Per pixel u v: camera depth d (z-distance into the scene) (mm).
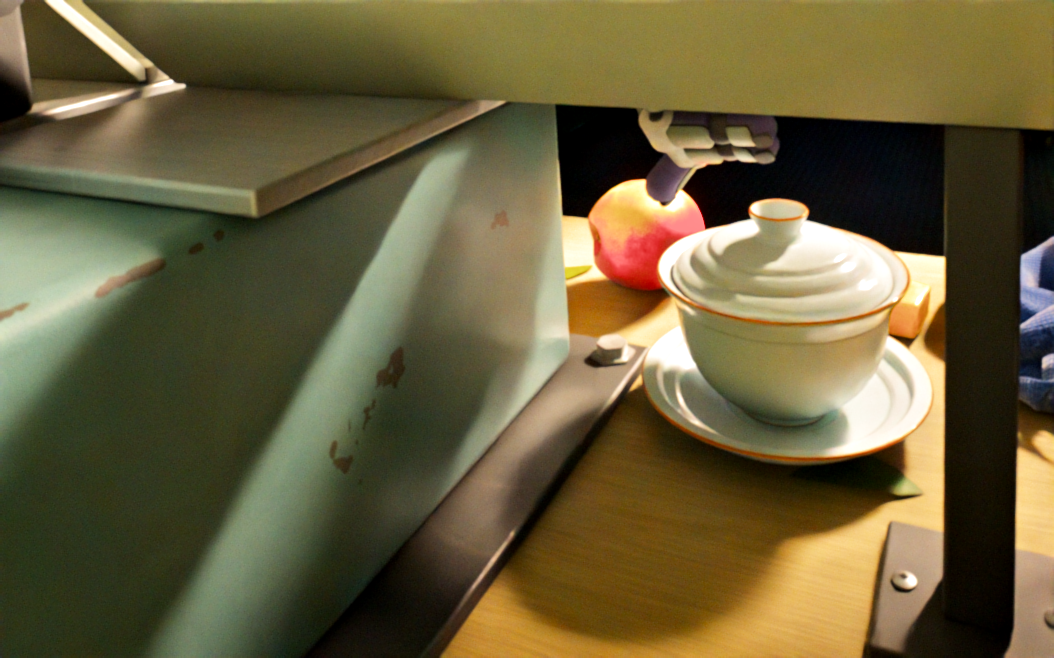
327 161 258
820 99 259
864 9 222
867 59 238
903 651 265
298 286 262
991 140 248
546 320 408
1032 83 228
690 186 3165
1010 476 260
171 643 222
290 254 258
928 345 449
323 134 287
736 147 381
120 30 349
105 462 205
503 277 371
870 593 295
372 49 307
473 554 311
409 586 298
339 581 280
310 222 266
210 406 233
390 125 294
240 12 311
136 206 251
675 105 283
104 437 205
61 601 196
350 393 283
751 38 244
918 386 378
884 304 348
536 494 340
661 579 306
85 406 200
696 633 283
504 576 311
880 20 224
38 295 196
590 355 439
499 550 313
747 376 354
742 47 249
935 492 341
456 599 291
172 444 222
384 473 300
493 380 365
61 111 354
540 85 296
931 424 384
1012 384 256
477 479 351
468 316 347
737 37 246
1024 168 3161
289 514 259
